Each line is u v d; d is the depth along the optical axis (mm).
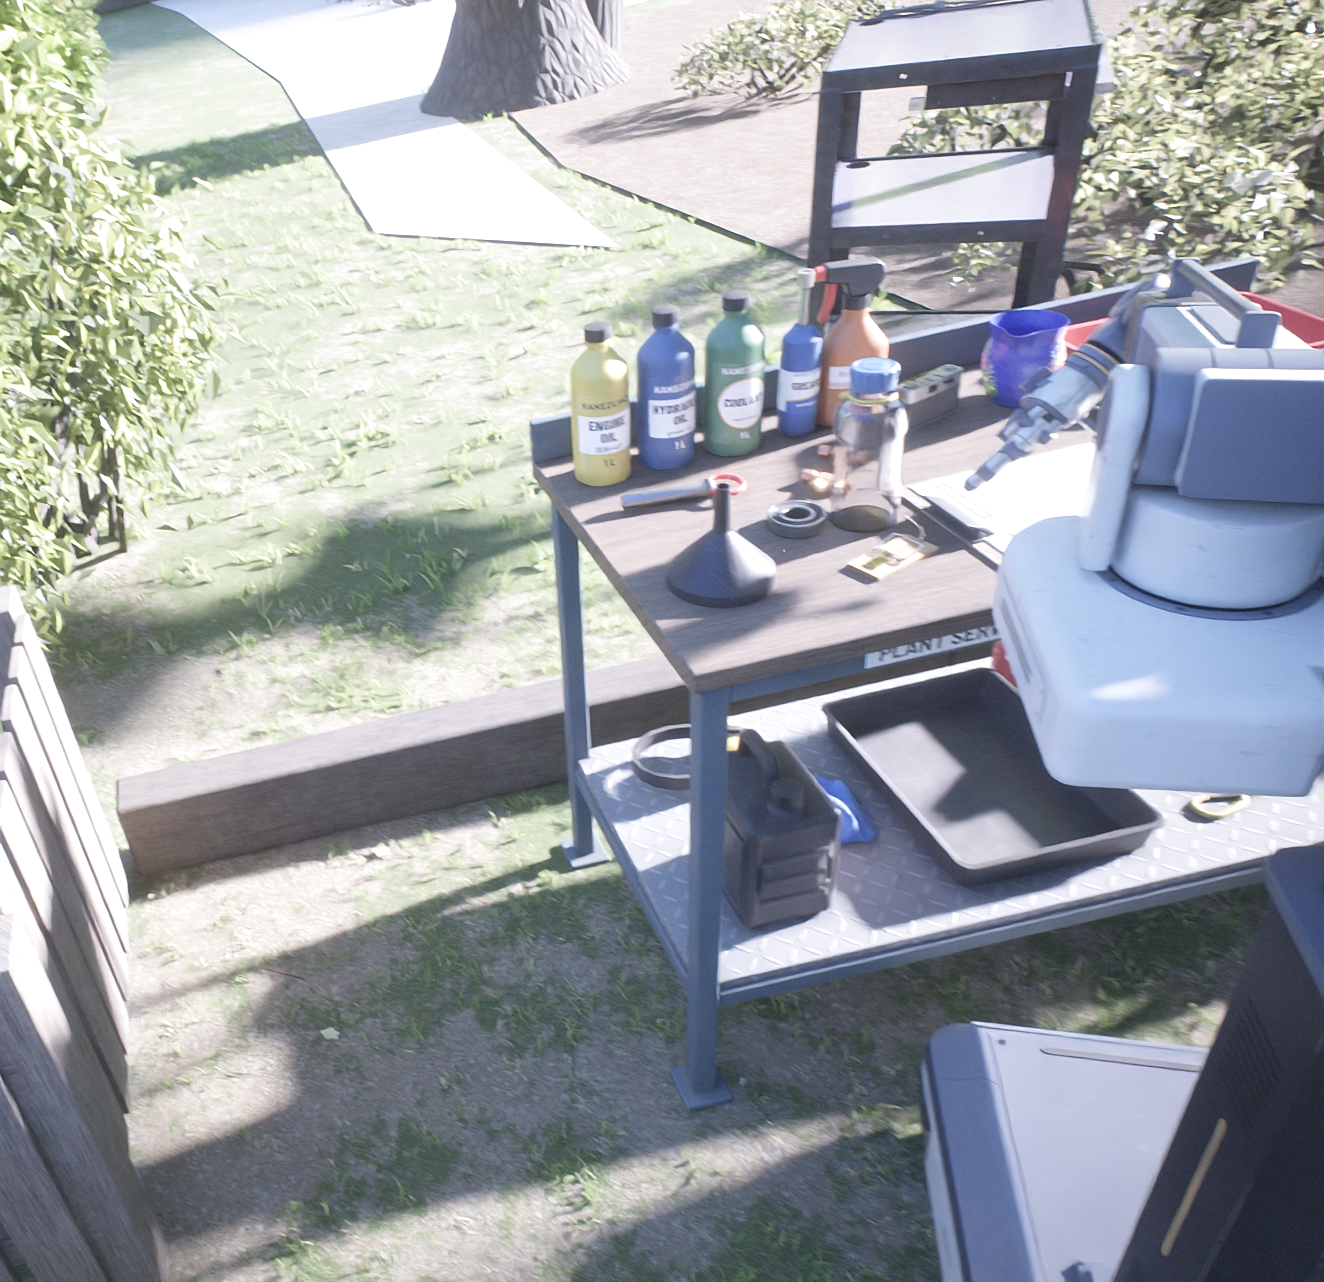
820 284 3019
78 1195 1507
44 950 1590
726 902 1746
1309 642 816
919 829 1757
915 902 1683
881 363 1365
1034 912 1642
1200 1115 977
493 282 5004
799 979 1642
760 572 1375
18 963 1300
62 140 2995
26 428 2555
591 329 1569
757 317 4186
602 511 1616
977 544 1381
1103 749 824
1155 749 813
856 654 1298
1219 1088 943
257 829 2351
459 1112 1811
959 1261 1354
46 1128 1423
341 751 2303
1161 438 823
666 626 1367
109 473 3605
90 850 2040
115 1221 1550
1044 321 1623
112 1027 1889
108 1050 1823
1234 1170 916
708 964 1593
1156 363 841
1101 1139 1357
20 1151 1414
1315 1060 802
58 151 2710
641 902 1818
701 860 1478
